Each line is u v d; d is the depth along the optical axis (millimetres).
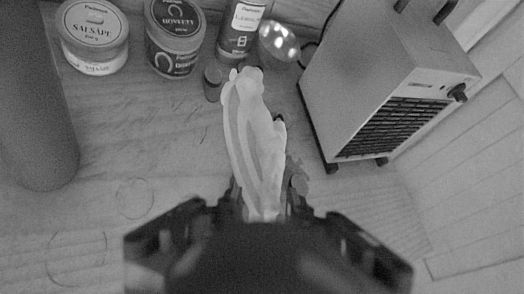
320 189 501
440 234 1381
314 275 51
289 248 59
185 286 53
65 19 384
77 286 292
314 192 492
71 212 321
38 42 202
